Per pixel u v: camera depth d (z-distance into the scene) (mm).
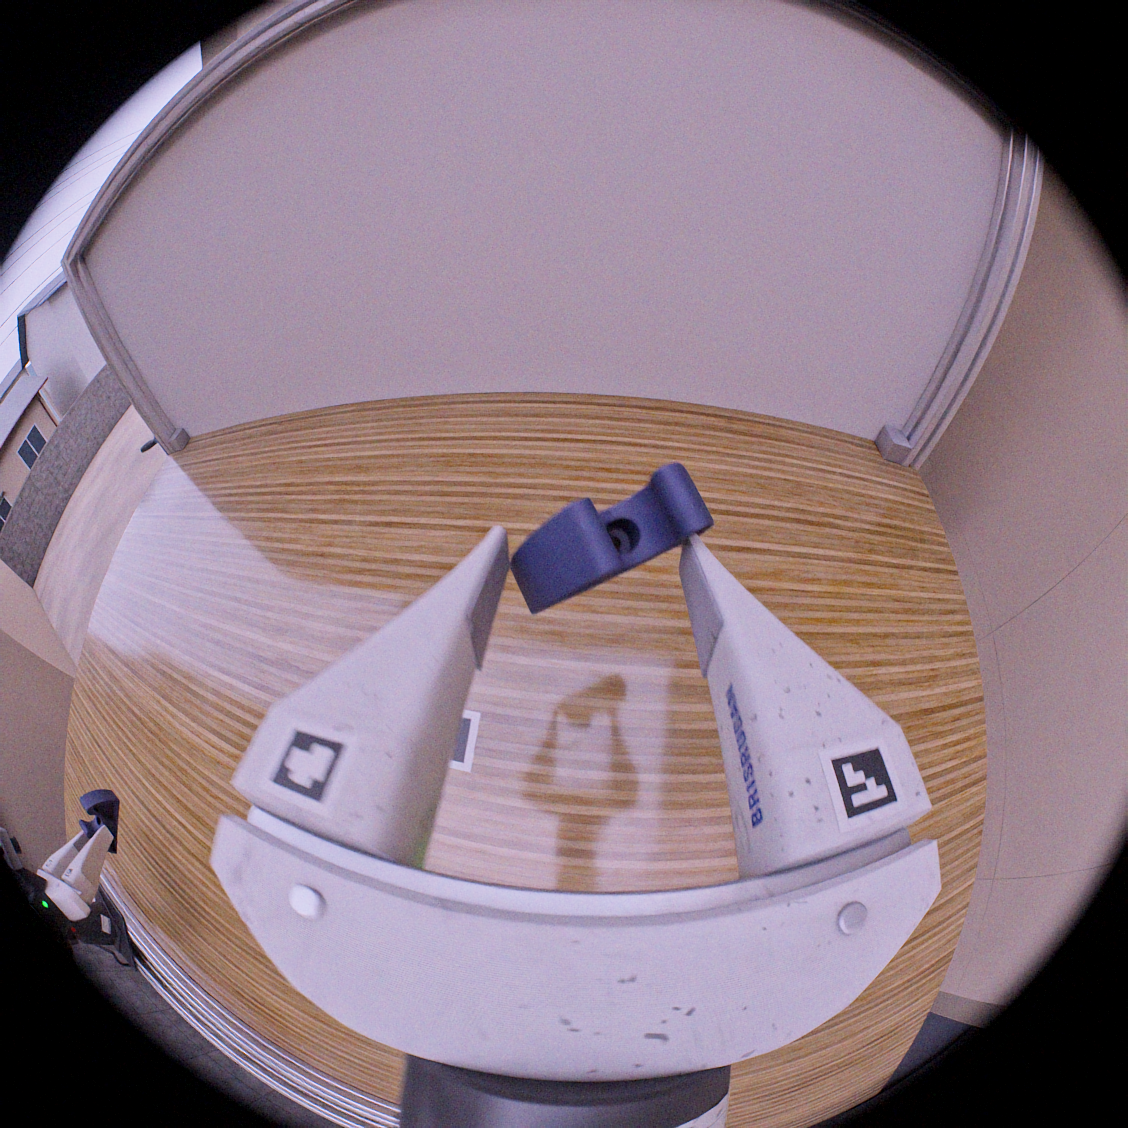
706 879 203
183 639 312
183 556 376
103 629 316
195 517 413
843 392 373
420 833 62
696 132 164
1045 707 370
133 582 361
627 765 255
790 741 60
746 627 90
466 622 100
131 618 327
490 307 365
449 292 348
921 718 236
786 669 76
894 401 353
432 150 196
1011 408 554
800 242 234
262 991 102
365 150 180
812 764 54
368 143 173
